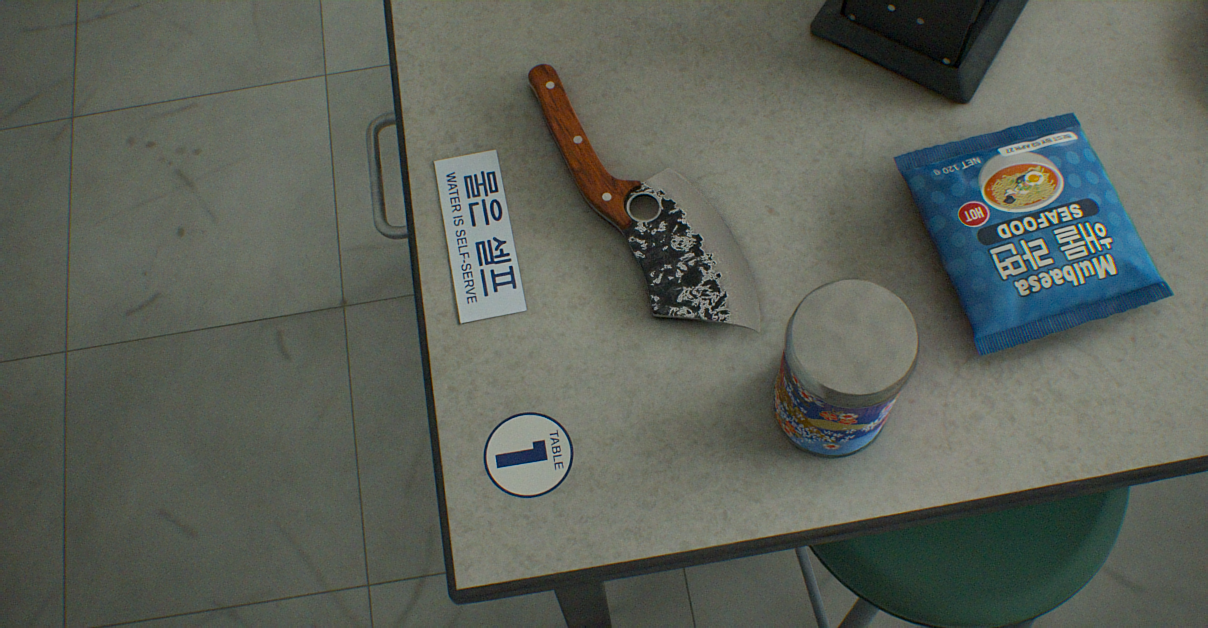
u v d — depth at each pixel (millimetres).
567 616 1131
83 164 1833
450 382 856
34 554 1586
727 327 868
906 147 925
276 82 1884
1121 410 834
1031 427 831
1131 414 833
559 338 868
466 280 888
